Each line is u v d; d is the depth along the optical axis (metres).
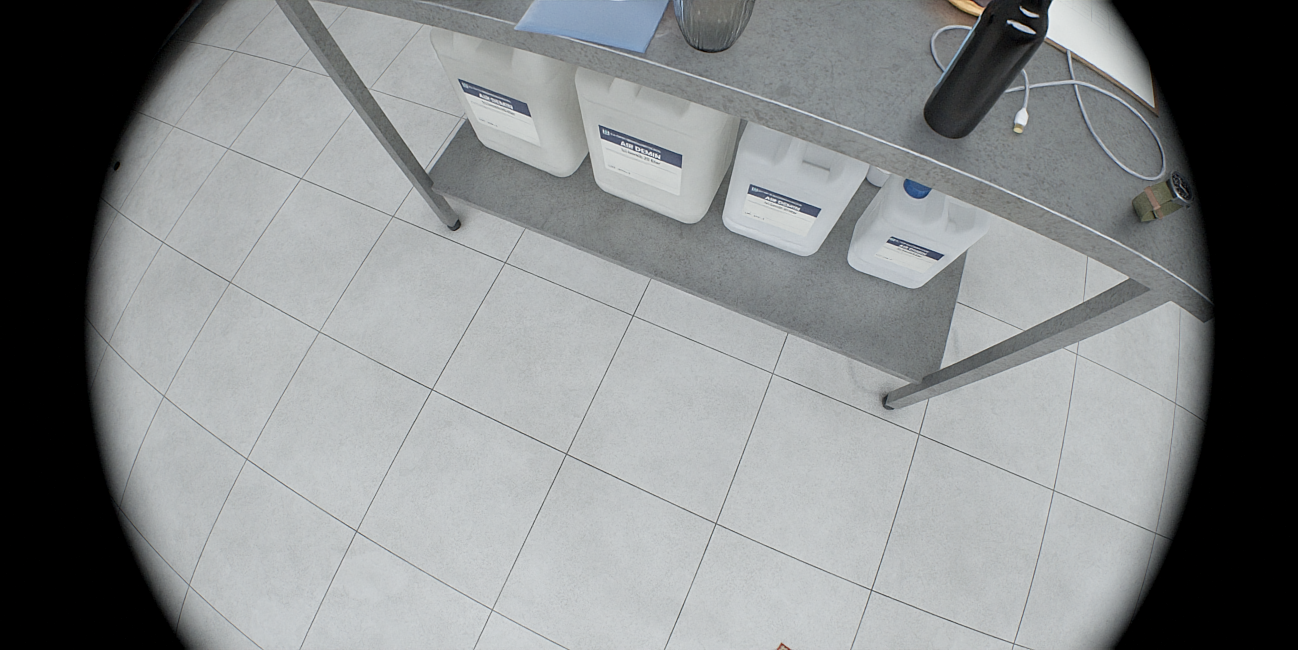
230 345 1.316
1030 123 0.465
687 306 1.325
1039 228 0.458
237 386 1.276
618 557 1.131
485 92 1.014
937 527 1.132
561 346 1.296
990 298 1.315
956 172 0.449
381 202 1.452
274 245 1.416
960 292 1.322
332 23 1.728
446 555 1.136
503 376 1.273
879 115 0.467
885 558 1.114
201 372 1.291
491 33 0.545
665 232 1.172
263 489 1.187
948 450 1.189
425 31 1.684
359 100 0.907
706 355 1.280
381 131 0.996
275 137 1.553
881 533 1.133
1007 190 0.440
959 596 1.079
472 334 1.311
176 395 1.270
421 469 1.202
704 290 1.123
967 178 0.449
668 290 1.341
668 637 1.073
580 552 1.136
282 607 1.093
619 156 1.030
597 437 1.219
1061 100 0.476
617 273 1.360
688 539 1.141
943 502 1.150
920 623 1.064
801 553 1.124
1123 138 0.461
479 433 1.228
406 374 1.280
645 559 1.128
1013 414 1.212
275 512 1.168
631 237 1.170
